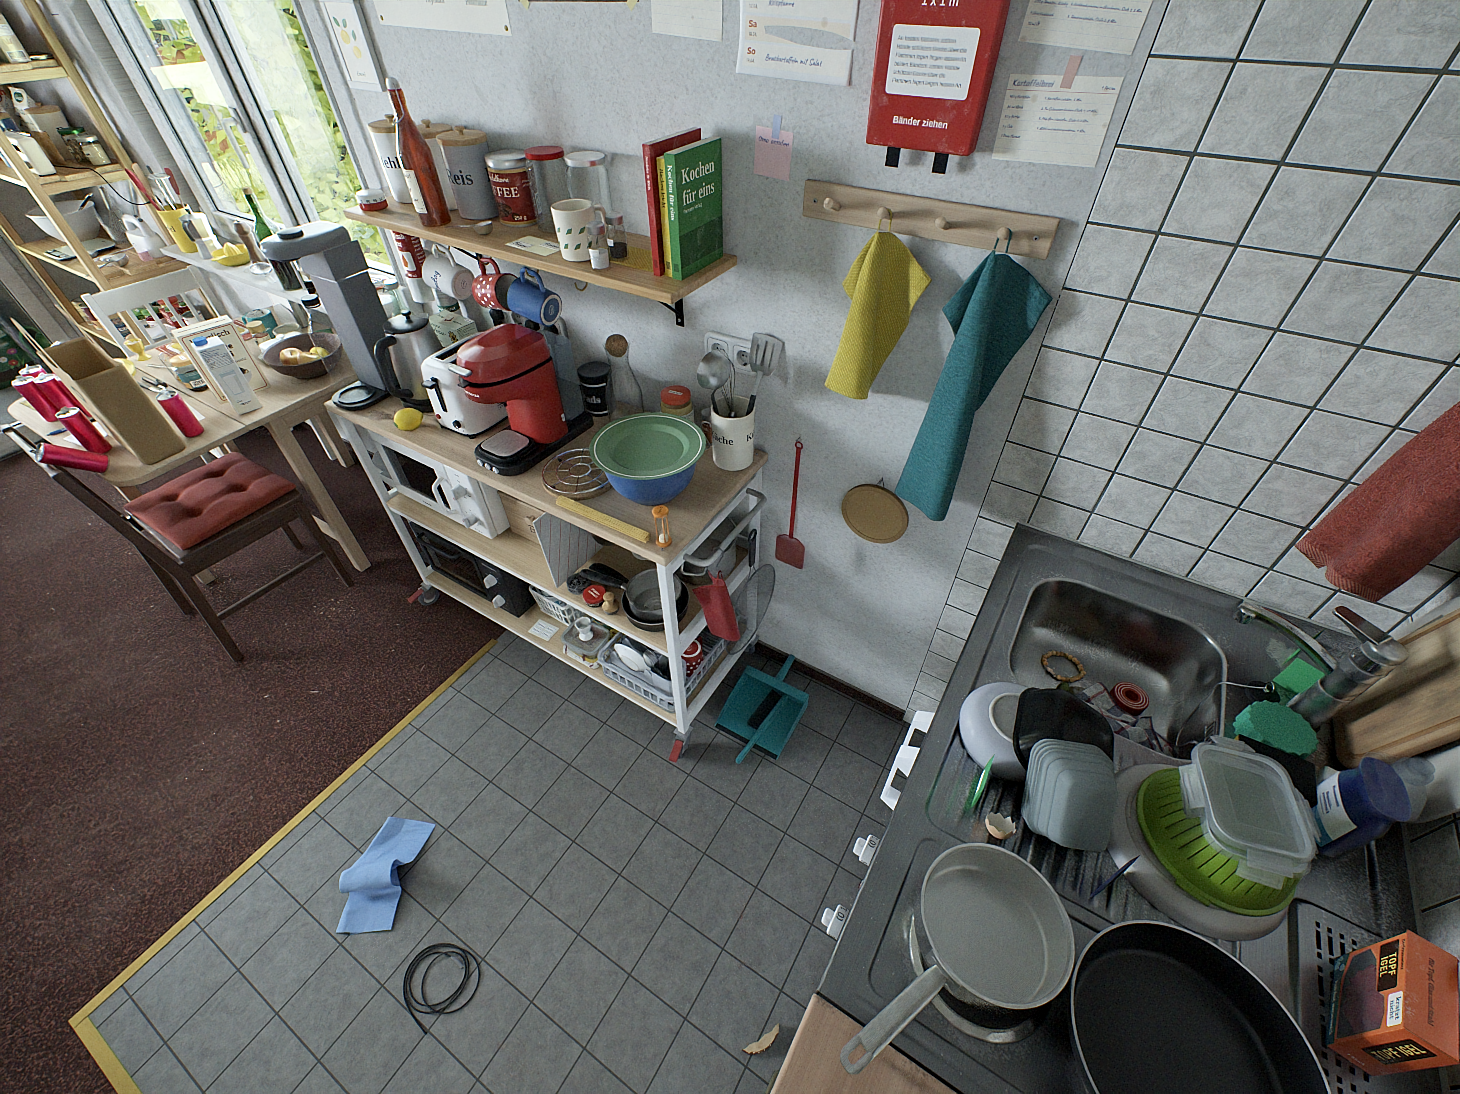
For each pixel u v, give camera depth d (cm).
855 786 182.9
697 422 165.4
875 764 187.8
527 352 137.5
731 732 195.4
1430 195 74.9
